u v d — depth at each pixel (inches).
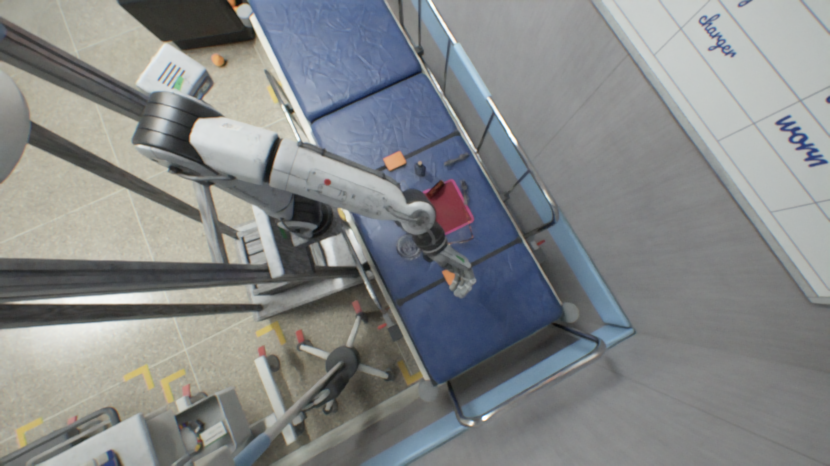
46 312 20.76
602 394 32.70
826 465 17.18
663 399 27.73
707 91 20.83
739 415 22.59
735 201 22.61
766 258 22.50
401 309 42.17
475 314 41.62
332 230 37.05
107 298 66.39
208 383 63.43
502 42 39.13
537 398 38.29
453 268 28.00
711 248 26.05
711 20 18.92
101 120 73.91
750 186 21.12
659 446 23.38
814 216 18.78
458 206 44.20
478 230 43.76
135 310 28.35
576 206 40.86
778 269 22.12
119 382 63.38
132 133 73.34
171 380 63.47
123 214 69.76
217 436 46.71
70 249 68.25
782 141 18.51
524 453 29.98
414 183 44.95
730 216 23.42
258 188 22.46
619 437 26.08
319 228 37.08
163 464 33.34
